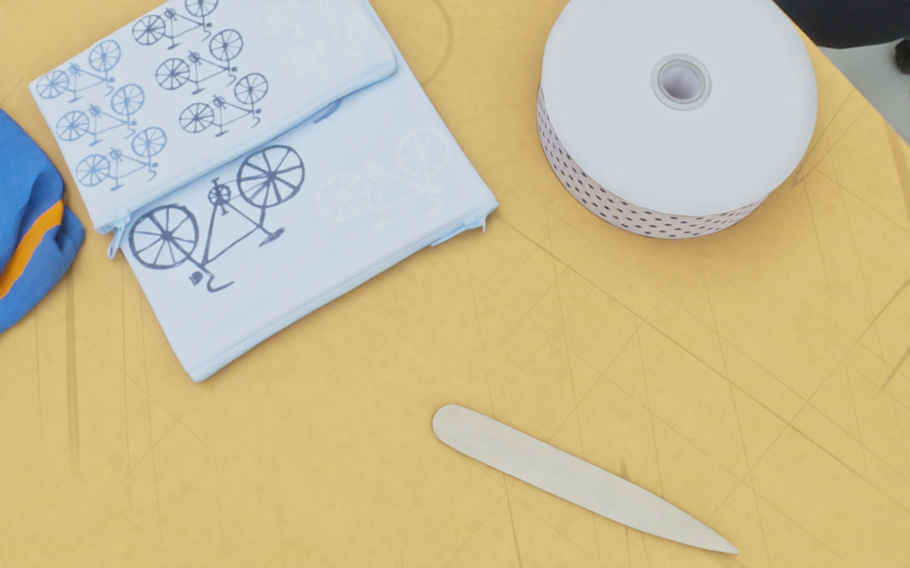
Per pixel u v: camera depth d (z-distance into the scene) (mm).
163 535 432
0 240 452
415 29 499
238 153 467
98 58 477
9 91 491
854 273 465
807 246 468
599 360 454
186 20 481
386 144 469
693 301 461
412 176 465
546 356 454
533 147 481
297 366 453
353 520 435
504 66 493
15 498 436
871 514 434
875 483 438
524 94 489
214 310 449
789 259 467
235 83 477
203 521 434
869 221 472
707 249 468
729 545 427
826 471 440
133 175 458
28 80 492
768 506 436
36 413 447
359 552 431
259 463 441
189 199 467
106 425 445
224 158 465
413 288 463
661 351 455
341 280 451
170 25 480
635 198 432
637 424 446
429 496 438
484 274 465
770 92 446
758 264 466
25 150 470
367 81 475
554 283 463
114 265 466
